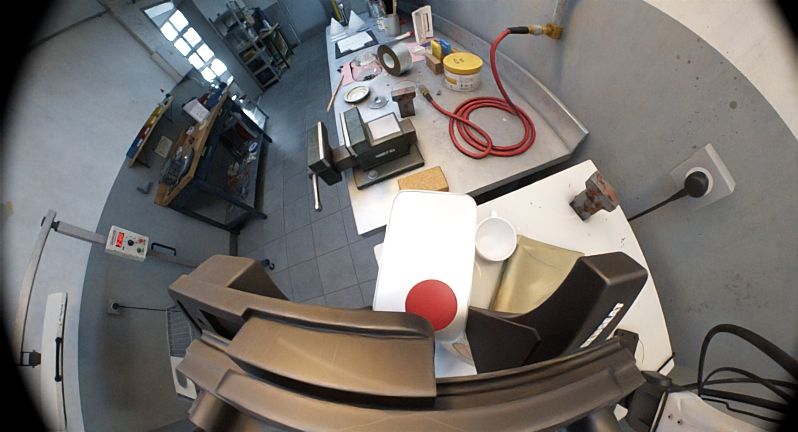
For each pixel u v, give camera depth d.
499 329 0.072
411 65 0.608
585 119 0.361
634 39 0.143
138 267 0.549
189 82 1.102
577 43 0.263
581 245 0.286
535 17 0.316
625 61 0.186
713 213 0.111
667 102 0.146
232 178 1.609
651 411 0.073
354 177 0.483
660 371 0.151
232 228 1.545
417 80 0.618
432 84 0.598
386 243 0.145
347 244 1.413
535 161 0.443
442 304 0.108
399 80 0.633
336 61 0.799
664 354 0.161
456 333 0.117
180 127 1.047
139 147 0.549
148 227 0.686
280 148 1.954
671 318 0.202
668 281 0.219
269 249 1.510
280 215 1.612
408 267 0.137
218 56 1.699
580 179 0.328
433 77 0.614
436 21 0.739
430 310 0.108
